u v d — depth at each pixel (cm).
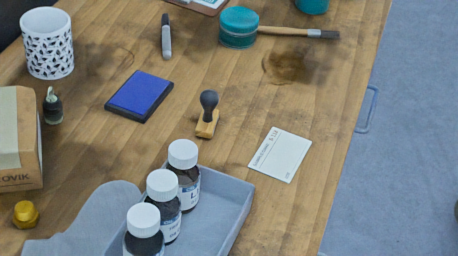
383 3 138.0
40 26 109.9
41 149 96.1
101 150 97.5
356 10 134.8
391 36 335.2
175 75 112.9
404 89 302.0
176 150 83.1
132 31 121.8
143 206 75.6
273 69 116.7
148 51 117.5
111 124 102.0
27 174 88.4
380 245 231.3
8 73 109.2
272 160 98.9
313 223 90.6
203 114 101.4
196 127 100.7
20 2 118.5
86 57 114.5
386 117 285.4
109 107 103.5
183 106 106.9
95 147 97.9
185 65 115.3
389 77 308.1
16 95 93.0
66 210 88.4
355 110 110.1
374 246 230.7
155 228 74.5
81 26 121.5
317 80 115.5
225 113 106.5
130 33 121.2
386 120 283.9
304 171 98.1
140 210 75.1
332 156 101.1
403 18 349.7
